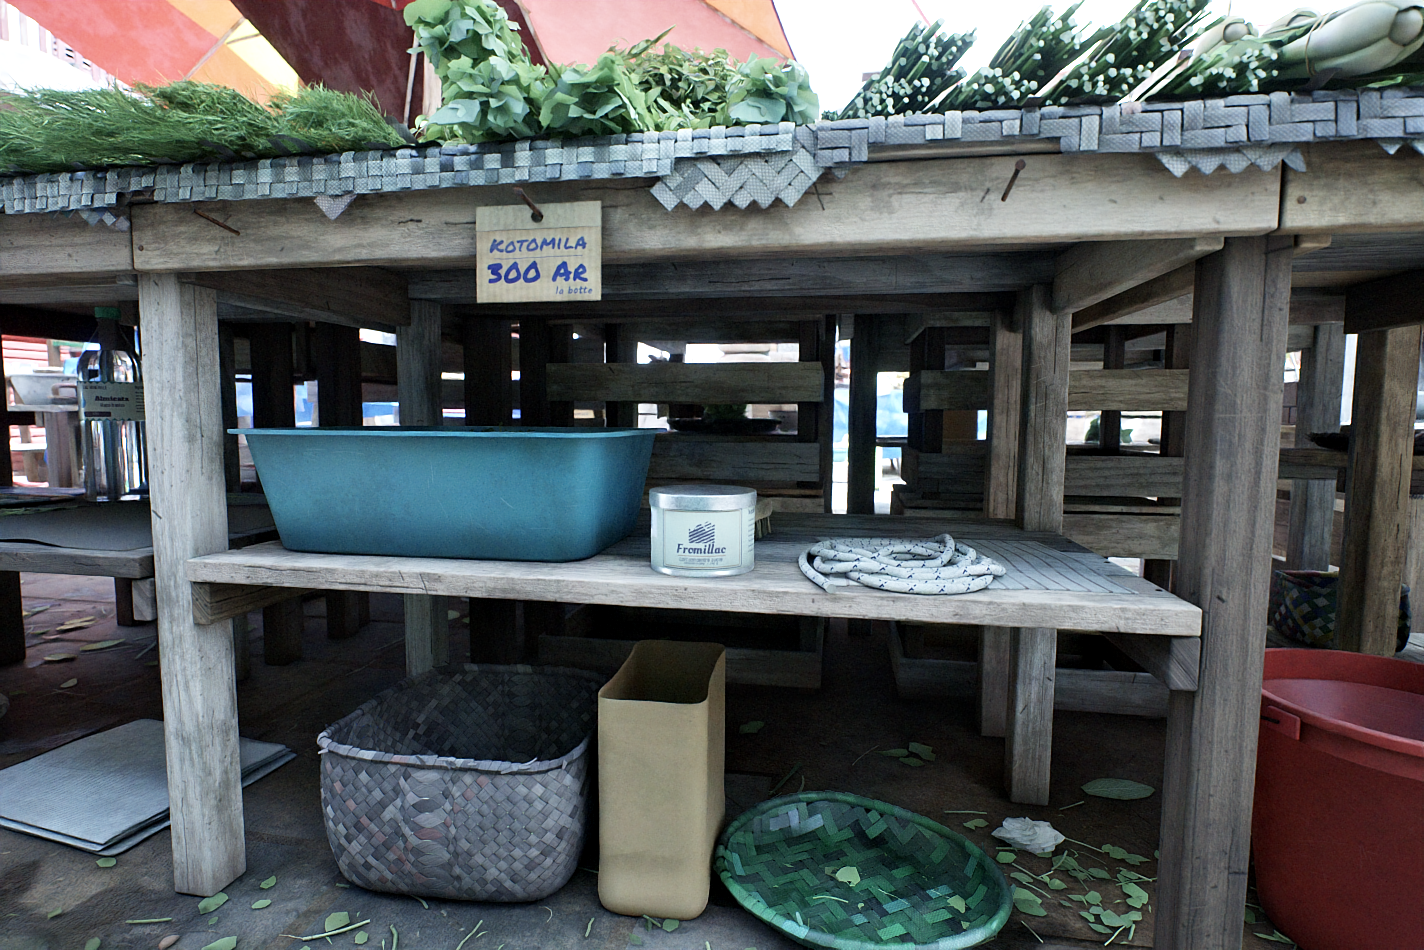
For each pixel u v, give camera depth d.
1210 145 0.484
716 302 1.136
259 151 0.620
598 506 0.697
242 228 0.643
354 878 0.740
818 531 0.892
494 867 0.709
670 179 0.556
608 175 0.559
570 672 0.939
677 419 1.826
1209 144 0.485
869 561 0.640
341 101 0.589
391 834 0.713
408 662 1.077
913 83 0.538
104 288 1.135
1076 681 1.205
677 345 2.190
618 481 0.749
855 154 0.526
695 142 0.547
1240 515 0.540
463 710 0.966
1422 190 0.483
